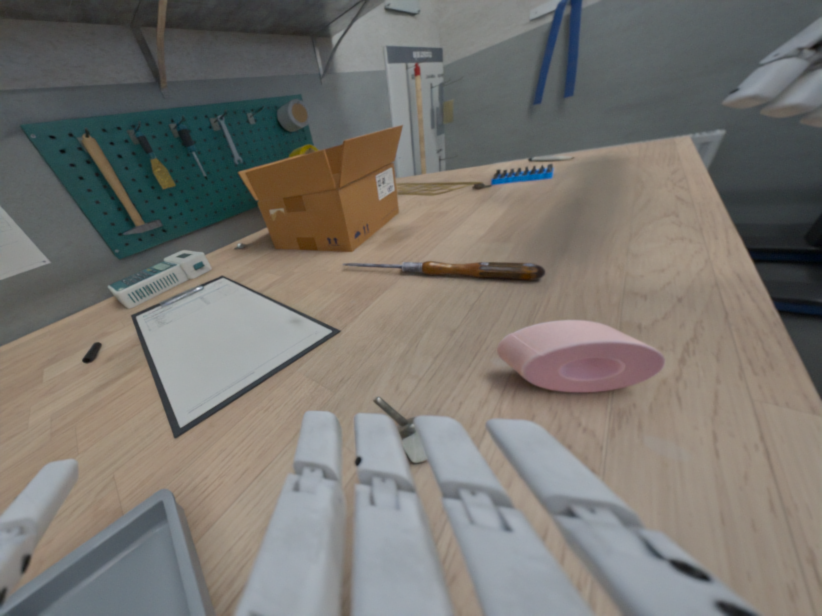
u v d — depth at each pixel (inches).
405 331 10.96
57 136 21.36
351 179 18.67
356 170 18.69
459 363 8.90
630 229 13.40
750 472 5.05
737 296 8.47
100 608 5.62
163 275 22.98
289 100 34.98
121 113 24.61
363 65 44.41
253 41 31.43
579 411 6.71
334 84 41.02
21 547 2.63
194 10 24.15
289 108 32.21
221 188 31.18
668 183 16.94
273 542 2.25
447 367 8.88
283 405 9.21
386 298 13.49
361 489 2.73
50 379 14.89
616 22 43.36
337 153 27.22
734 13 37.02
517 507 5.44
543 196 20.48
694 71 41.24
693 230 12.03
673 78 42.73
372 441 3.29
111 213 24.67
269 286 18.58
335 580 2.07
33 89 20.76
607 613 4.12
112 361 14.91
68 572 5.86
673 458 5.49
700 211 13.23
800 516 4.46
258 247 28.52
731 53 38.64
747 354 6.89
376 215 22.79
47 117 21.54
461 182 30.92
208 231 32.28
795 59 5.64
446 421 3.33
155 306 20.54
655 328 8.21
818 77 5.61
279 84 34.78
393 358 9.83
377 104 48.78
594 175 21.70
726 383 6.43
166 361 13.32
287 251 24.66
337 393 9.08
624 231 13.38
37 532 2.90
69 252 24.07
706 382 6.56
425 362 9.30
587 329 6.51
